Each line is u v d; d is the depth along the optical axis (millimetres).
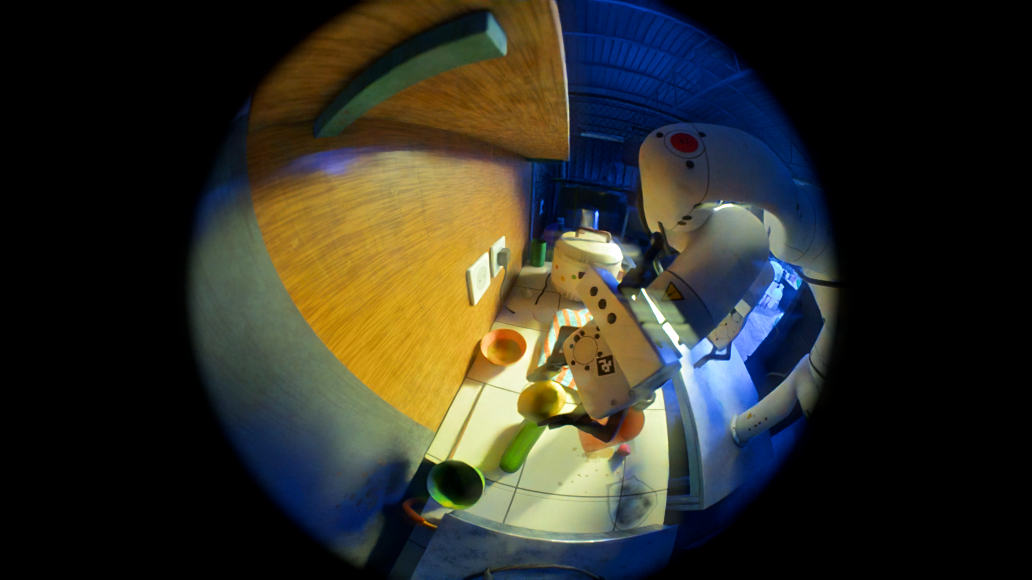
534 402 181
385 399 157
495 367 412
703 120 2103
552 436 273
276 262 51
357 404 116
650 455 196
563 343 215
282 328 56
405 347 193
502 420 304
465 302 338
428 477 141
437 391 273
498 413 317
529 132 202
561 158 499
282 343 55
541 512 143
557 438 268
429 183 181
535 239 805
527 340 483
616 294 104
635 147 1136
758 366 389
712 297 83
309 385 71
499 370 405
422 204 181
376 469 114
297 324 68
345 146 74
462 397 343
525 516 138
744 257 63
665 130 69
